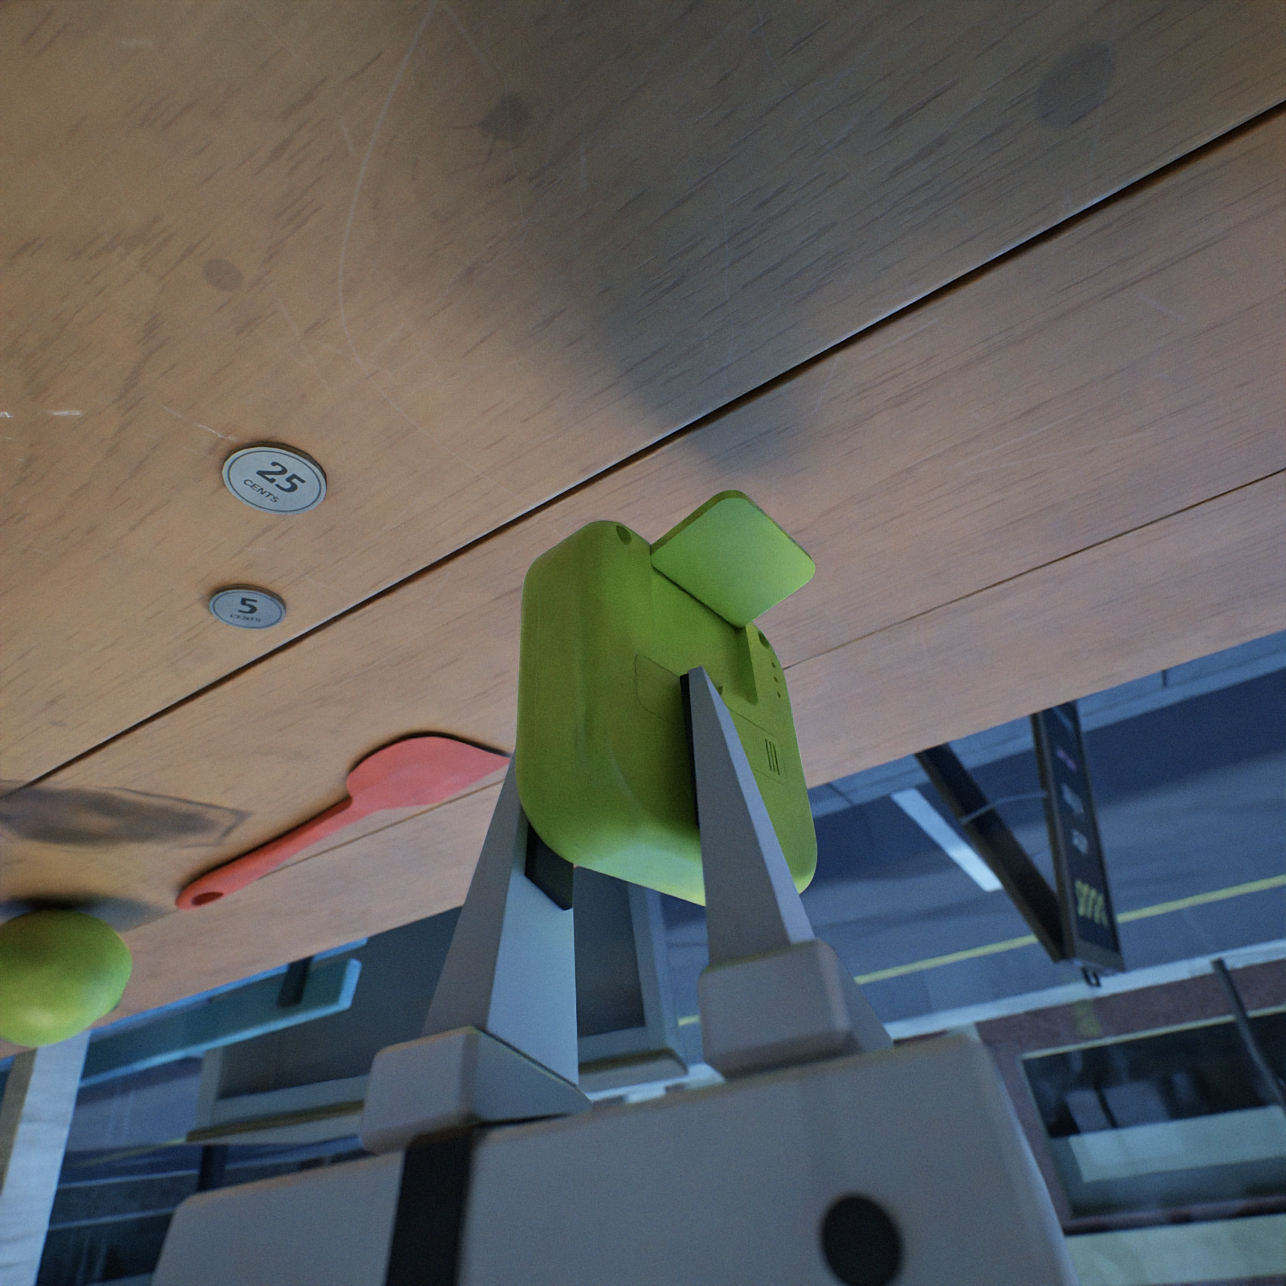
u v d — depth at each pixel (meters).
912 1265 0.058
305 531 0.222
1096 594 0.313
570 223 0.160
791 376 0.202
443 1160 0.077
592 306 0.176
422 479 0.212
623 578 0.146
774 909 0.099
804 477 0.233
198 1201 0.087
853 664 0.332
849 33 0.139
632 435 0.210
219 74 0.131
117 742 0.301
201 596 0.238
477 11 0.129
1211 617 0.343
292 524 0.219
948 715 0.390
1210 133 0.164
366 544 0.230
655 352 0.189
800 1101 0.068
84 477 0.195
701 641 0.166
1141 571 0.303
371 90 0.136
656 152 0.151
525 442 0.206
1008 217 0.173
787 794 0.161
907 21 0.139
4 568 0.217
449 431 0.200
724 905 0.103
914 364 0.203
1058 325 0.199
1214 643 0.365
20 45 0.124
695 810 0.122
